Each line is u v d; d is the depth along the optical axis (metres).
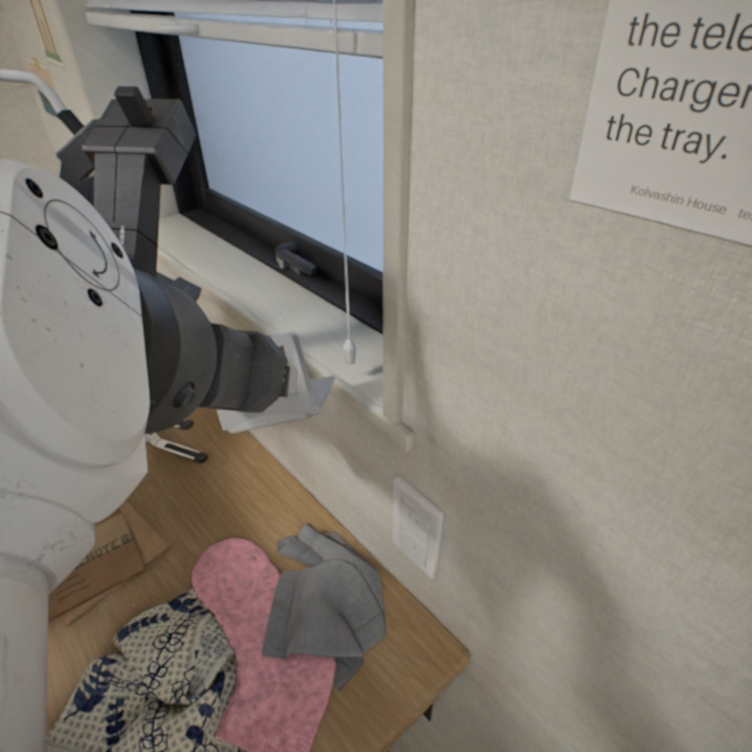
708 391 0.274
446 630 0.633
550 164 0.288
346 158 0.633
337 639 0.590
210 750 0.531
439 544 0.559
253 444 0.893
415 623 0.640
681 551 0.328
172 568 0.704
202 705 0.535
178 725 0.520
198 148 0.914
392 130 0.355
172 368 0.246
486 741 0.690
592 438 0.345
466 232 0.354
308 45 0.428
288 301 0.716
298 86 0.646
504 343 0.370
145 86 0.863
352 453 0.636
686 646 0.358
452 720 0.753
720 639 0.334
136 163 0.262
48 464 0.127
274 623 0.624
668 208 0.251
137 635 0.589
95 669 0.562
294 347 0.455
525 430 0.390
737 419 0.268
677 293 0.265
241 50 0.706
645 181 0.253
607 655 0.426
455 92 0.315
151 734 0.523
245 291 0.740
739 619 0.317
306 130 0.670
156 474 0.840
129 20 0.658
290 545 0.709
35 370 0.126
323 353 0.614
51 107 1.027
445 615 0.626
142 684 0.550
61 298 0.148
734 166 0.224
